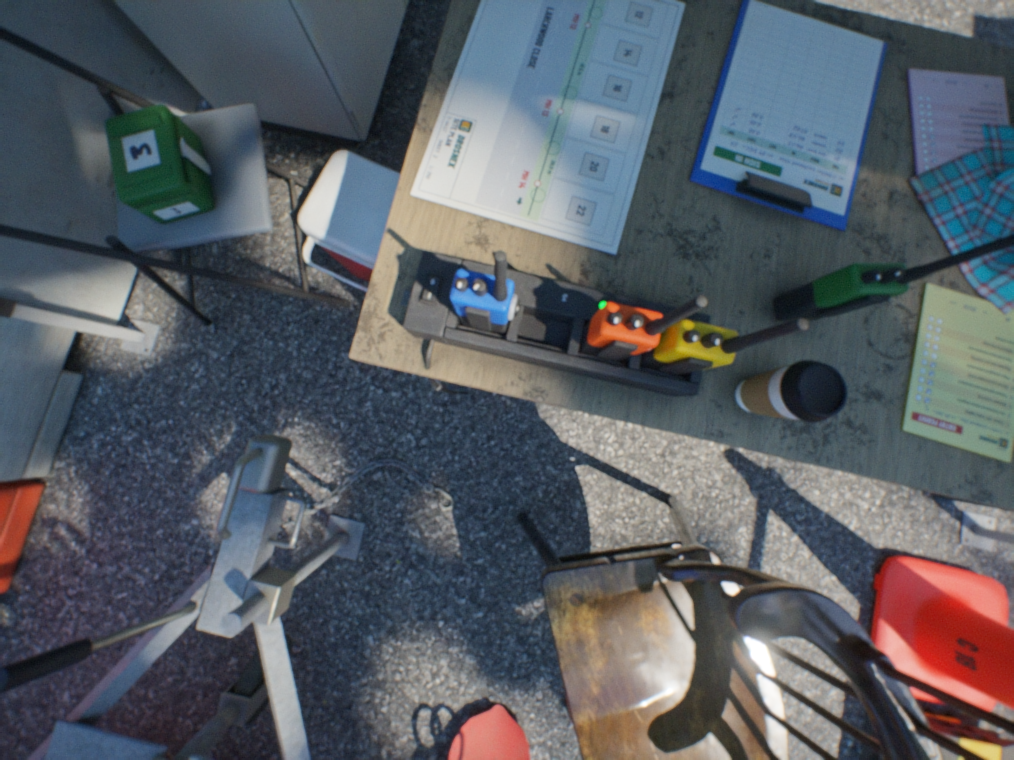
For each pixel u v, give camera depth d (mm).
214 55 1034
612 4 536
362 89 1169
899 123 521
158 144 739
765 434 466
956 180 506
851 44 529
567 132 510
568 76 521
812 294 422
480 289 327
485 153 505
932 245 499
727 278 490
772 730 714
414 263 488
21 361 1052
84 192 1018
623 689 729
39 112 891
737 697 731
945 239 498
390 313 480
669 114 518
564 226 494
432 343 460
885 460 464
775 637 514
